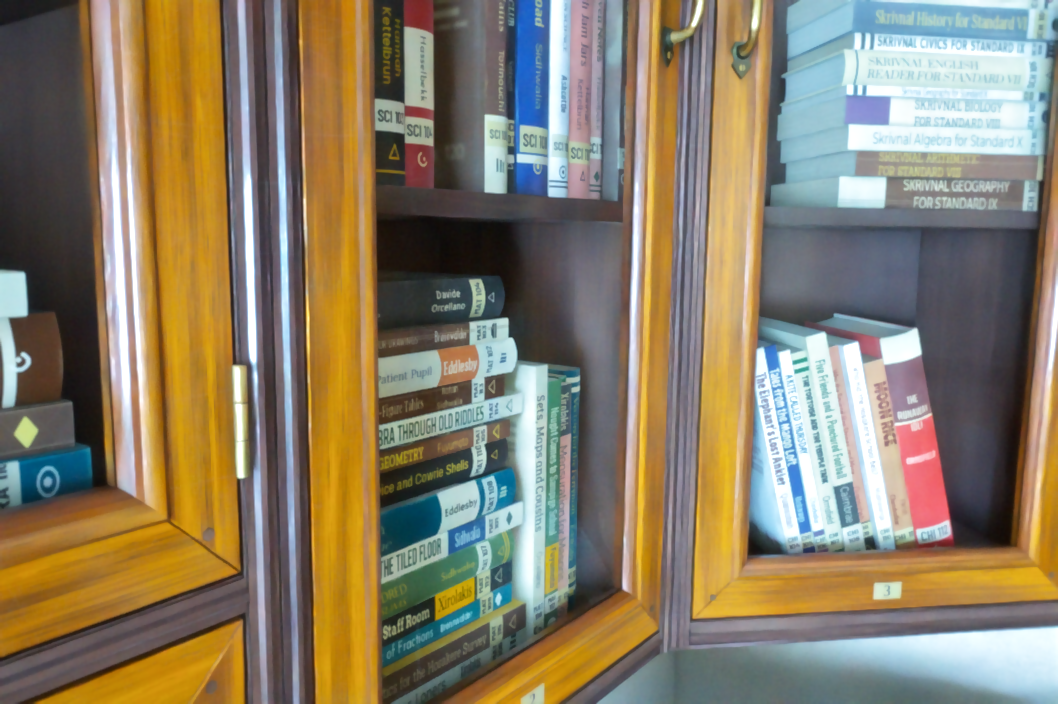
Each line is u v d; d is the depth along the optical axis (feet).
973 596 2.593
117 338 1.102
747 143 2.298
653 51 2.085
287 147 1.254
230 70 1.178
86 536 1.073
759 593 2.490
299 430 1.329
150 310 1.111
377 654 1.507
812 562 2.508
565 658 2.023
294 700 1.369
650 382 2.233
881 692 3.930
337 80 1.328
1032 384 2.551
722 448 2.410
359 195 1.384
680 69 2.207
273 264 1.262
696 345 2.354
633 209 2.134
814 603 2.520
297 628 1.353
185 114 1.133
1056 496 2.586
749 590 2.484
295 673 1.363
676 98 2.202
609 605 2.190
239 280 1.219
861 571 2.518
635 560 2.263
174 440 1.165
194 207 1.156
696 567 2.450
